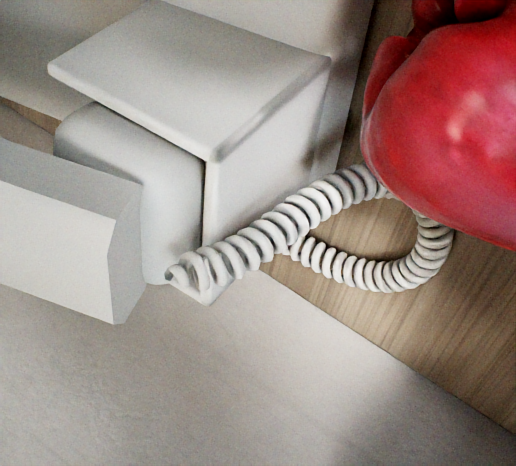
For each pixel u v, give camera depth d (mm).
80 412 260
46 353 272
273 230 185
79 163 177
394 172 150
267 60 188
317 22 186
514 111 130
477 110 132
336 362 286
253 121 172
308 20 186
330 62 192
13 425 253
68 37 227
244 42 193
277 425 267
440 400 282
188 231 184
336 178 199
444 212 152
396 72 147
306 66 188
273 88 181
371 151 155
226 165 169
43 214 164
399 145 145
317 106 199
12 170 168
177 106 173
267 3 188
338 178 199
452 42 134
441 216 155
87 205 163
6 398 259
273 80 183
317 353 288
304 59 190
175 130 168
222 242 180
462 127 134
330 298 287
